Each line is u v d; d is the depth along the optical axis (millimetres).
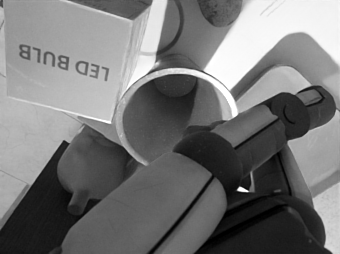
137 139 180
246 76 249
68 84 131
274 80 248
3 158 1308
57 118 1171
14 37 118
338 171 300
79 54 122
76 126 1192
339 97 259
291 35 228
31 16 113
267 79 247
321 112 71
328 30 225
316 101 71
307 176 313
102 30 116
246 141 58
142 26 177
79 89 132
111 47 120
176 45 235
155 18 223
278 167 66
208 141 54
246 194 53
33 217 863
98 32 117
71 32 117
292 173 63
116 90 132
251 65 243
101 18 113
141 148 178
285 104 66
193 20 223
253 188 68
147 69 248
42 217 884
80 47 120
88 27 115
